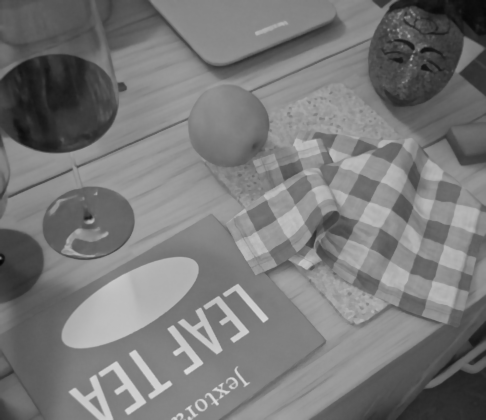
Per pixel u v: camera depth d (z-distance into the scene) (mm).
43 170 538
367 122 595
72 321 460
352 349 472
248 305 479
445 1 542
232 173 548
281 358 458
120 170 545
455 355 1290
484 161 582
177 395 437
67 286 480
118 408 428
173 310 471
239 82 616
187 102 596
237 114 495
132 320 464
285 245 503
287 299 485
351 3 698
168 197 534
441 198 539
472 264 518
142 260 493
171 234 514
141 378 441
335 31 670
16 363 439
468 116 617
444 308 487
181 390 439
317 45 655
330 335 477
